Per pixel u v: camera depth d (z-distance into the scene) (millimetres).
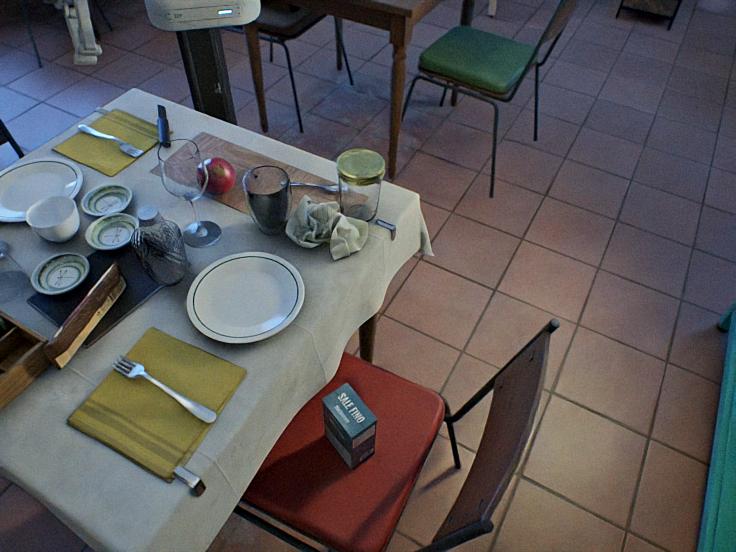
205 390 824
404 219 1107
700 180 2378
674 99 2815
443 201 2251
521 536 1403
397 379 1177
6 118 2585
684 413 1640
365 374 1183
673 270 2024
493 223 2170
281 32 2282
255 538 1387
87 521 698
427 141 2519
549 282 1974
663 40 3257
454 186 2315
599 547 1388
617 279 1989
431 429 1105
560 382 1704
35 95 2720
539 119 2660
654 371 1736
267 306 924
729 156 2500
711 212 2242
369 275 1038
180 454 757
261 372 849
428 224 2158
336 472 1041
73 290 943
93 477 735
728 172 2421
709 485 1379
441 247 2078
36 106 2655
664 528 1421
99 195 1093
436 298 1915
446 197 2267
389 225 1066
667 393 1684
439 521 1424
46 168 1148
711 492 1351
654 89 2875
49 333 887
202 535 792
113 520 700
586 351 1780
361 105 2707
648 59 3091
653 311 1895
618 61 3065
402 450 1073
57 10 3362
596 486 1492
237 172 1165
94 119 1287
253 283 957
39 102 2678
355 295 1016
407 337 1804
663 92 2861
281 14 2328
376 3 1761
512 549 1382
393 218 1082
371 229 1061
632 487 1492
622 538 1403
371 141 2511
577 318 1870
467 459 1535
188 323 906
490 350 1778
